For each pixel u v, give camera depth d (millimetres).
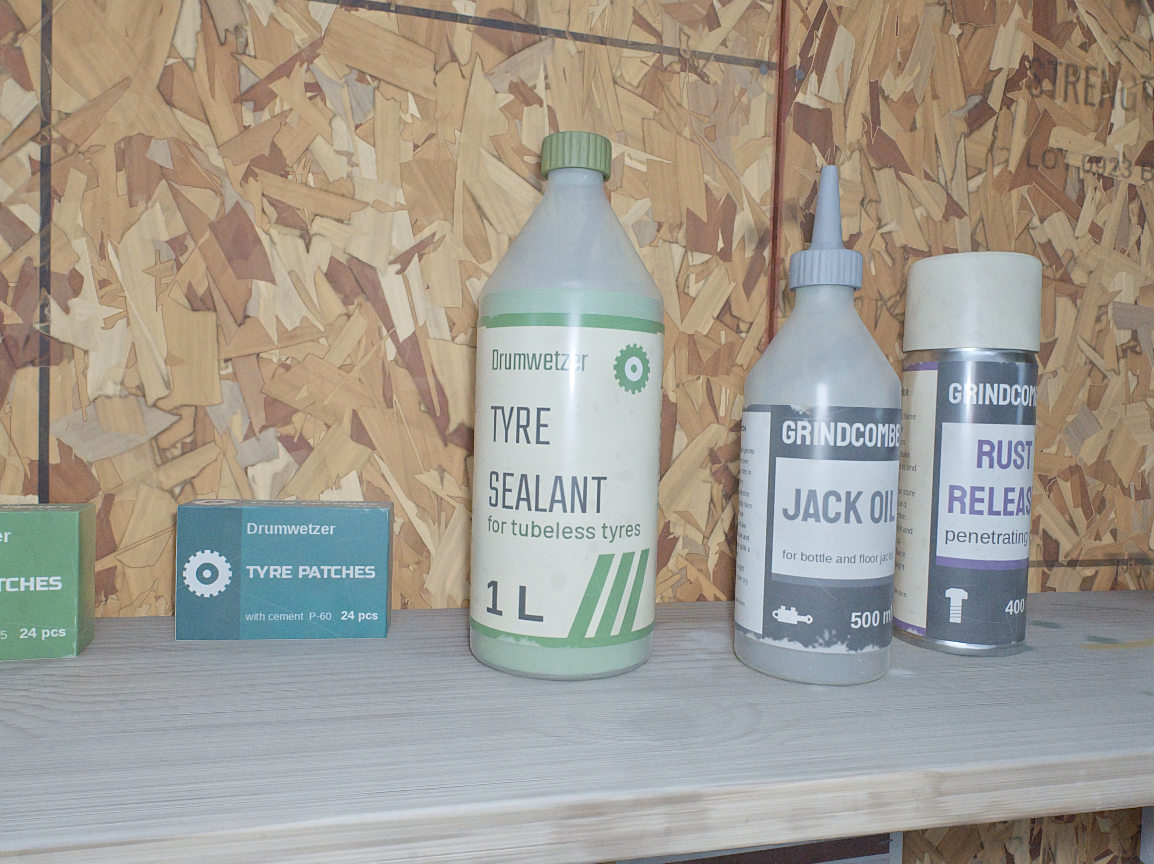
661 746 285
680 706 324
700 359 505
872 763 276
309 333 451
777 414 356
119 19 423
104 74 422
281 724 294
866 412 347
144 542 435
